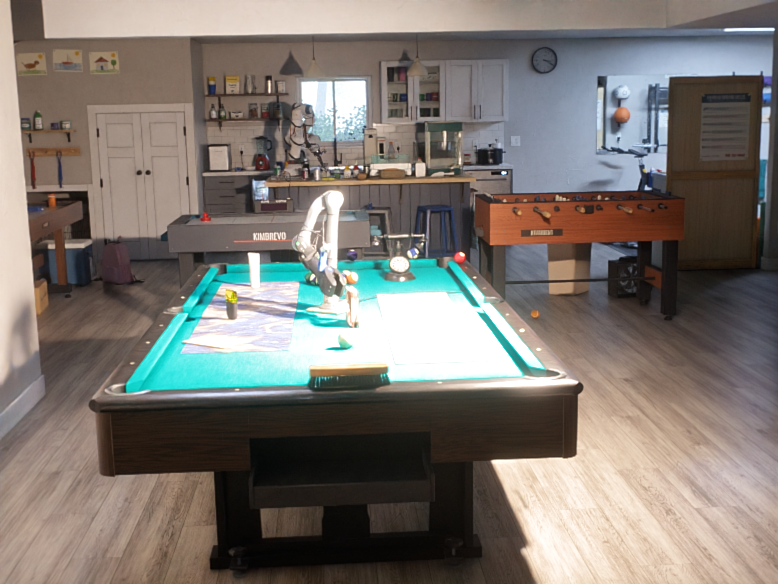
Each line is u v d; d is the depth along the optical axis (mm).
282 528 3906
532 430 2956
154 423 2887
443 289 4697
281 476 3006
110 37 6642
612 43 12007
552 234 7275
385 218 9950
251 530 3617
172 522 3985
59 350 6938
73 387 5989
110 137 10838
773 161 9405
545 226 7262
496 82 11692
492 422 2945
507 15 6706
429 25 6688
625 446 4760
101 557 3683
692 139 9465
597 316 7686
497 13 6699
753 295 8388
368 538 3606
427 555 3595
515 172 12214
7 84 5367
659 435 4907
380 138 11745
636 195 7986
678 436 4886
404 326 3905
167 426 2891
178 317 3975
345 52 11847
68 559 3673
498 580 3441
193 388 2949
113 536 3864
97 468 4610
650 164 12292
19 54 10632
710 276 9342
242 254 11409
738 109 9439
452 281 4908
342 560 3579
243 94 11630
